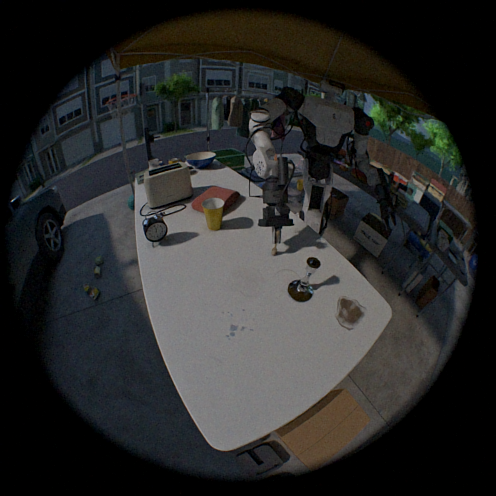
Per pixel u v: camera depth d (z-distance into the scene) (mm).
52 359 614
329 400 568
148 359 928
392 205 599
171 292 542
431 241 834
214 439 220
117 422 487
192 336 441
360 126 621
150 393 740
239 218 840
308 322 477
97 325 1023
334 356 386
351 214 2342
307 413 567
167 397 745
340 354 388
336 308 505
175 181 854
